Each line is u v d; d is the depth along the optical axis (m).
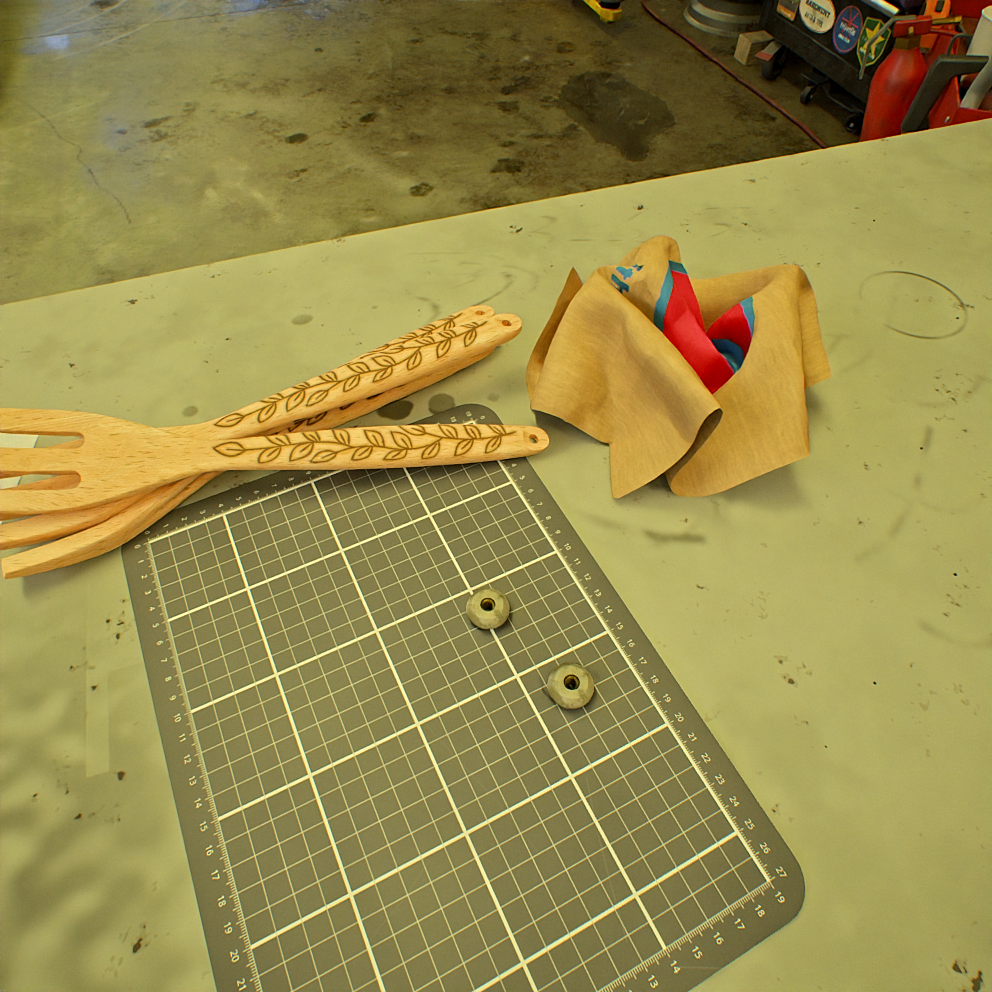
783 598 0.339
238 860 0.268
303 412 0.368
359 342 0.448
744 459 0.359
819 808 0.282
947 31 1.120
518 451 0.379
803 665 0.319
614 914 0.258
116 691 0.311
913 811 0.281
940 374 0.432
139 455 0.345
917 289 0.483
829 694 0.311
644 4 3.124
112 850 0.272
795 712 0.306
